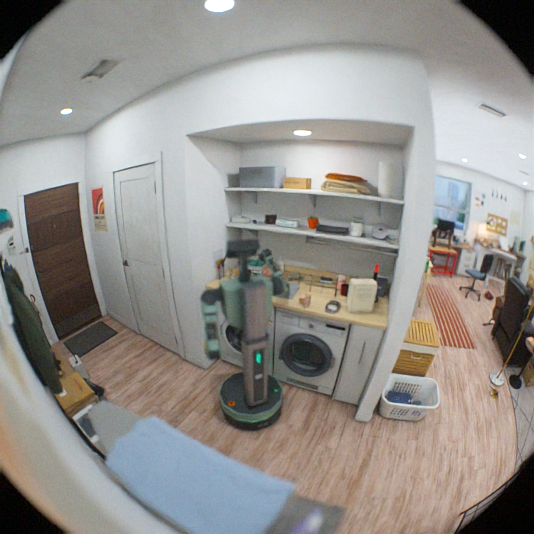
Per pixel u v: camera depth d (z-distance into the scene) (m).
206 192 1.979
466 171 4.180
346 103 1.069
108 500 0.225
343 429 1.621
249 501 0.537
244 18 0.707
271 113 1.281
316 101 1.139
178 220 1.888
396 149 1.643
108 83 1.176
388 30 0.611
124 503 0.314
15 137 1.205
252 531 0.402
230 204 2.325
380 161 1.748
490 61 0.328
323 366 1.870
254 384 1.551
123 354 2.445
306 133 1.584
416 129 0.942
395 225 1.863
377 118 1.025
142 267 2.340
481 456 0.783
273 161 2.188
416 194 1.069
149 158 1.822
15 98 0.559
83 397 1.237
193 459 0.703
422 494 0.774
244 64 1.217
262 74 1.201
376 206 1.894
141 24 0.580
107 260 2.715
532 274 2.924
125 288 2.635
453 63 0.628
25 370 0.524
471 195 4.314
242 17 0.696
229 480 0.625
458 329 2.684
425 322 1.988
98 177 2.337
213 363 2.463
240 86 1.293
